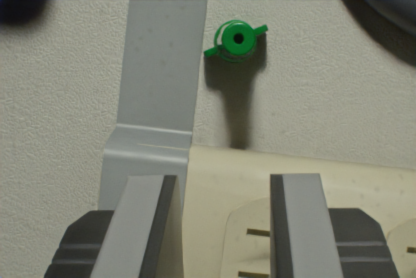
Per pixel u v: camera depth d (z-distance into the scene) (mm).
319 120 261
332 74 260
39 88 260
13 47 258
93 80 260
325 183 236
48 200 264
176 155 236
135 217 98
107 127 261
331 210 108
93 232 104
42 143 262
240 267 236
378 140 262
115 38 258
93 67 259
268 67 259
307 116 261
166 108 260
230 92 260
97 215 109
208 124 261
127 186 108
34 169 263
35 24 258
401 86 260
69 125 261
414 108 261
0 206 264
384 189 236
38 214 264
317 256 87
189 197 236
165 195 105
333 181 236
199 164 236
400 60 259
